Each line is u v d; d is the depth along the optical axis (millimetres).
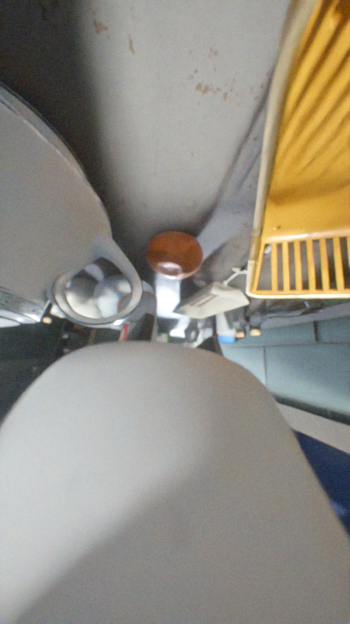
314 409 467
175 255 168
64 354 4770
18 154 74
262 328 670
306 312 412
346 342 438
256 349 721
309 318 479
